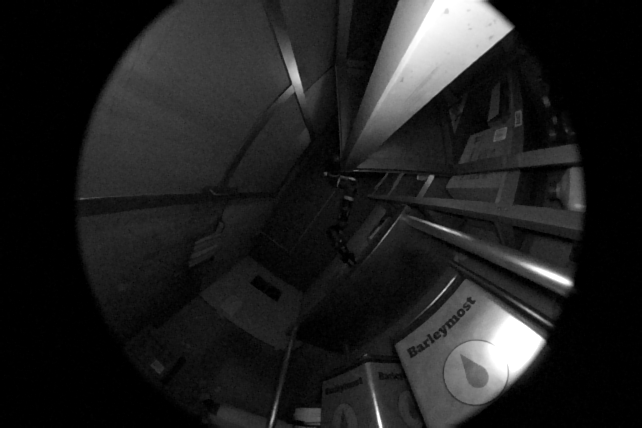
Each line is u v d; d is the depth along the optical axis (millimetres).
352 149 158
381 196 1005
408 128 305
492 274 275
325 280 1919
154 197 259
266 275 2157
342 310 519
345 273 1132
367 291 507
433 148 310
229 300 1234
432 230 297
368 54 917
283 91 584
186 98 207
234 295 1357
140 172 176
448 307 153
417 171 299
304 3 189
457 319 122
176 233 470
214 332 748
